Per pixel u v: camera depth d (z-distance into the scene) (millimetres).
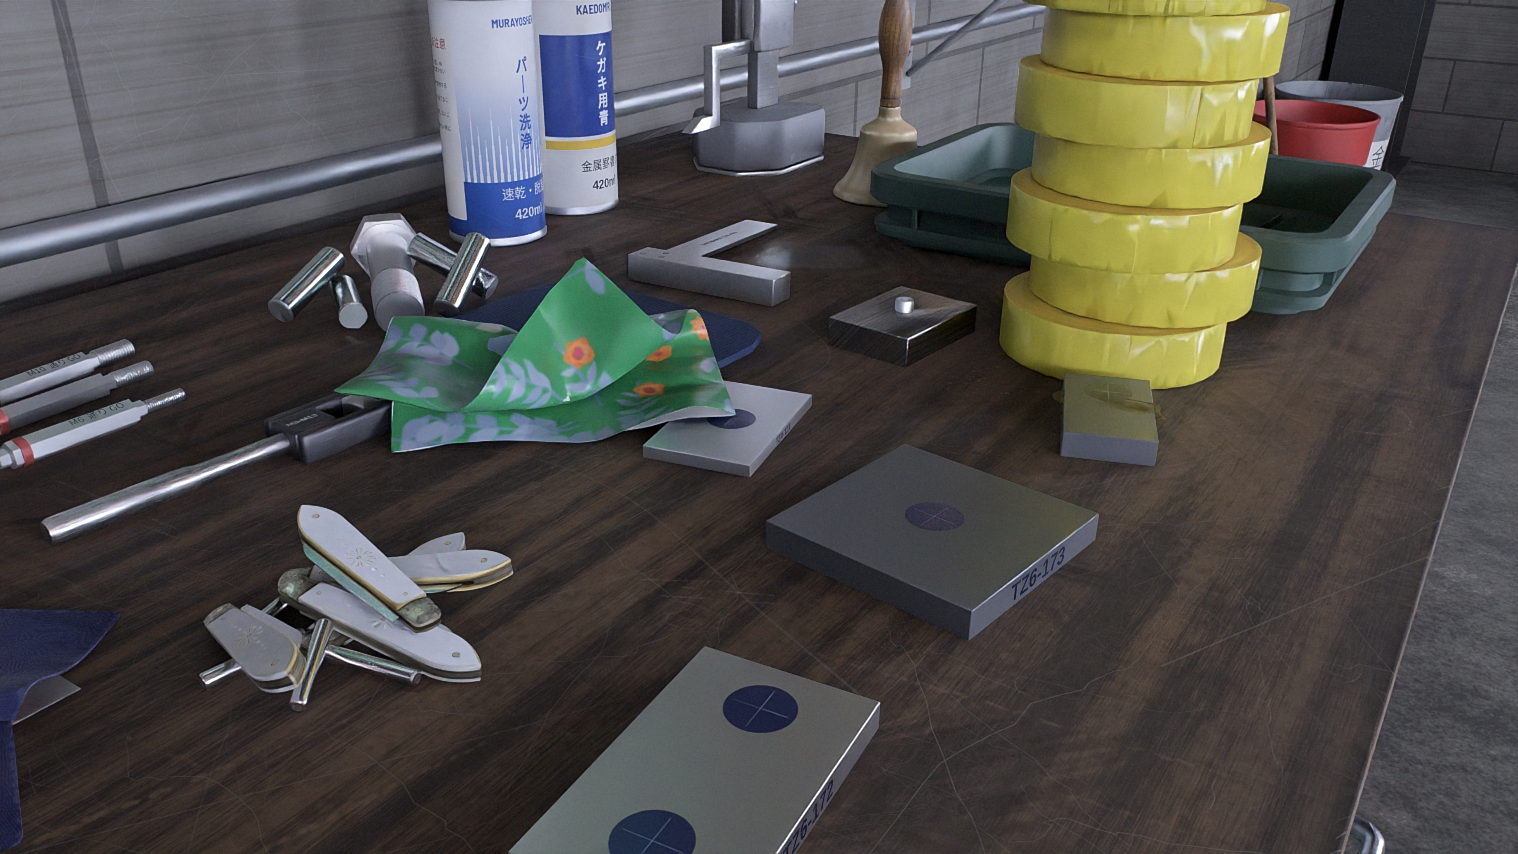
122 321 696
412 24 987
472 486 519
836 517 473
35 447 531
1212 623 432
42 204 777
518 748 367
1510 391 2693
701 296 747
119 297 733
